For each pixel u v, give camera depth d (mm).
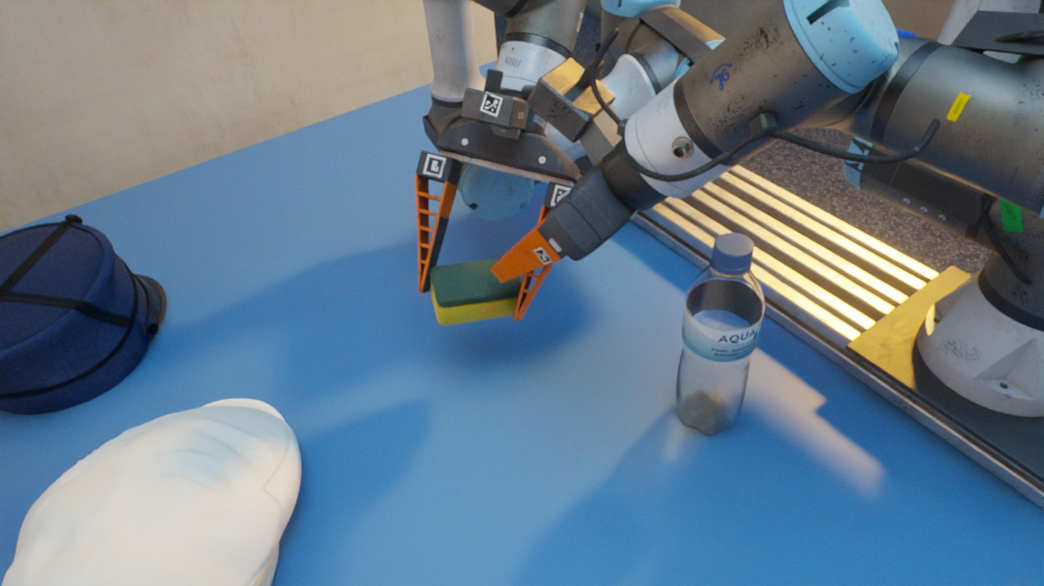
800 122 333
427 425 605
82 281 618
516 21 542
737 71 324
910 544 502
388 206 865
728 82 329
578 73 416
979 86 322
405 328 698
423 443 591
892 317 614
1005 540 501
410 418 612
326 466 578
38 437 616
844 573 488
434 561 510
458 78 666
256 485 492
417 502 548
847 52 291
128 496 452
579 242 400
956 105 327
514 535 523
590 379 635
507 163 554
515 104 484
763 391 615
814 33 293
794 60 303
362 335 694
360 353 675
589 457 572
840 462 556
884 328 604
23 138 1059
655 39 668
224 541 455
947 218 508
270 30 1191
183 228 851
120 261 683
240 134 1264
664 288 724
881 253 692
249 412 580
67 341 596
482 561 508
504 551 513
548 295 725
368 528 533
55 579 410
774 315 675
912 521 515
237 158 975
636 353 657
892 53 299
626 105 645
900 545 502
